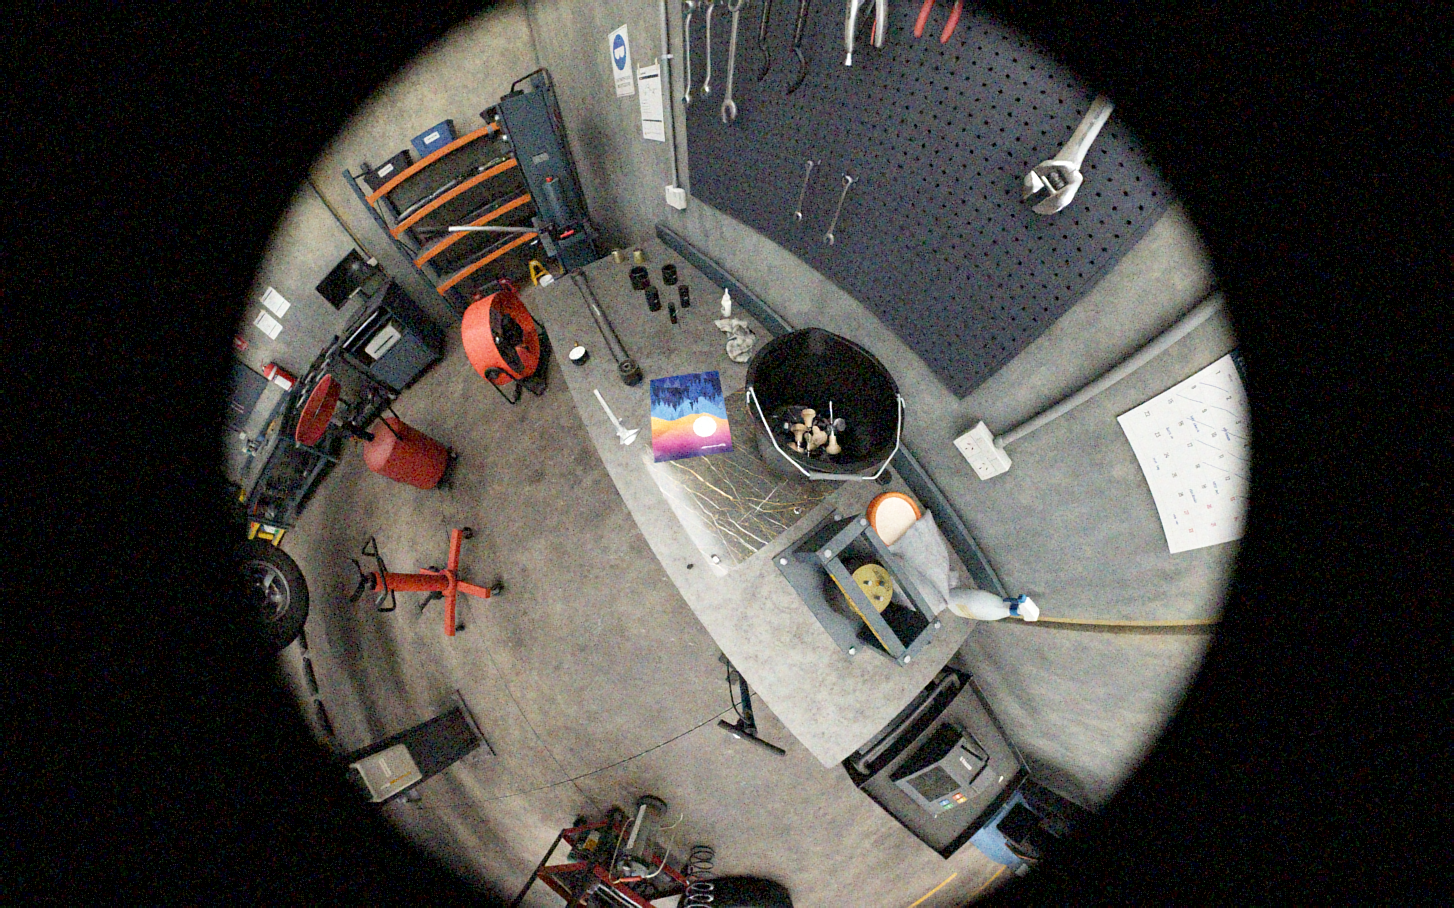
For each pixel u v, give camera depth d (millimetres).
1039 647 454
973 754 358
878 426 563
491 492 1518
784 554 638
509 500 1510
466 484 1521
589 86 630
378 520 1310
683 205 838
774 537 663
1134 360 142
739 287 885
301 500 1144
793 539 664
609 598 1352
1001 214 210
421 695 867
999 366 351
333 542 1116
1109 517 242
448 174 1016
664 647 1272
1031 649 485
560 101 921
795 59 213
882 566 530
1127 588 206
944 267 341
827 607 593
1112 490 231
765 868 623
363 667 774
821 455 703
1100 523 262
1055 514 356
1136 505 189
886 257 421
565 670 1163
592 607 1323
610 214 1582
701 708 1147
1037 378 308
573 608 1310
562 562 1402
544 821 653
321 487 1281
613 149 932
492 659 1116
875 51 137
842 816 817
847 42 130
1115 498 227
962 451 500
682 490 697
